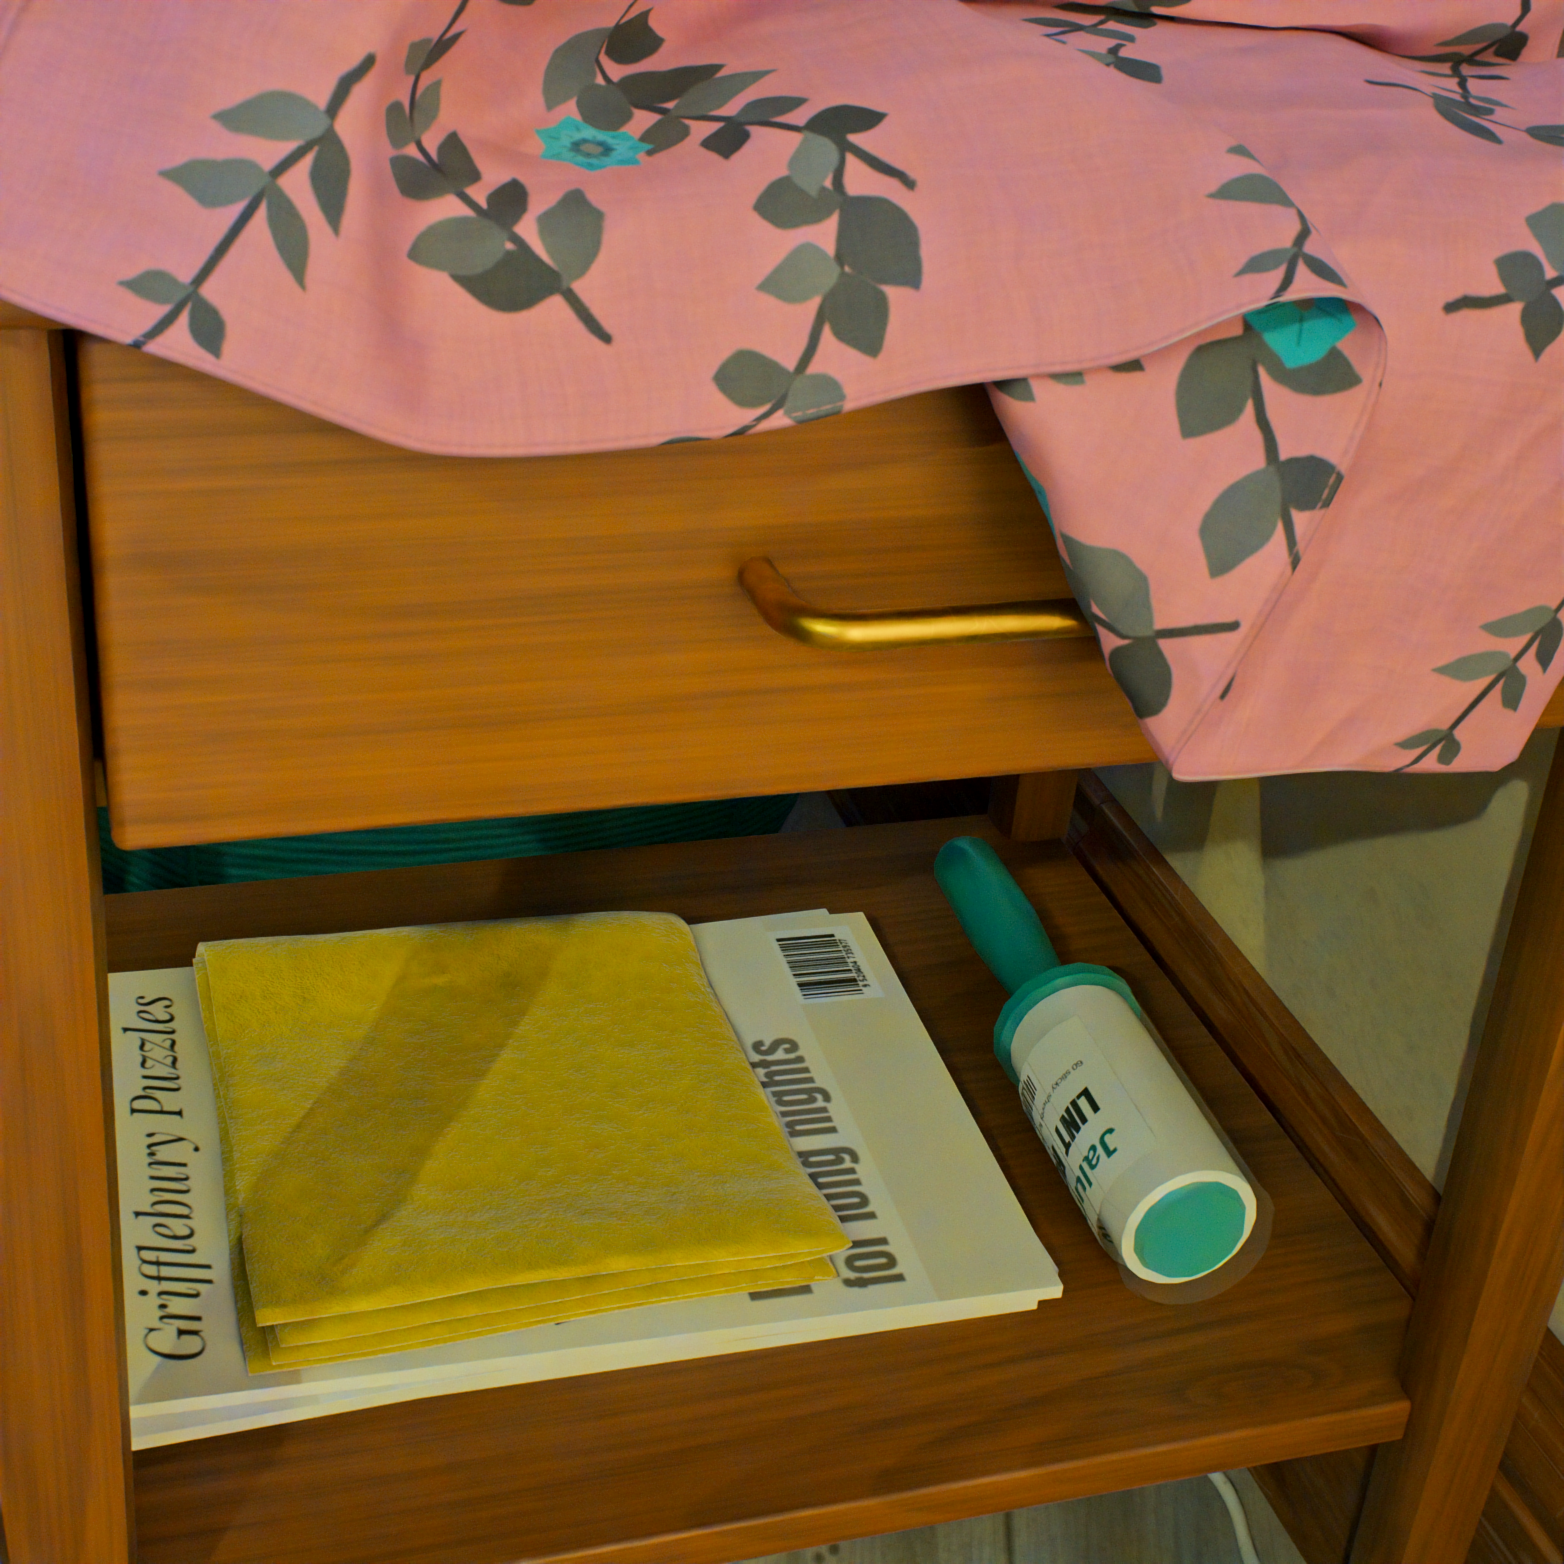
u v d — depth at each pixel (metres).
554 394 0.421
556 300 0.421
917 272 0.432
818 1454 0.680
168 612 0.451
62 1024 0.489
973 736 0.522
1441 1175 0.829
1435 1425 0.709
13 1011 0.484
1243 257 0.434
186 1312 0.688
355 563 0.457
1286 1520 0.916
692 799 0.508
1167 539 0.445
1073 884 0.958
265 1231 0.702
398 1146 0.746
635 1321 0.700
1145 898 1.011
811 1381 0.705
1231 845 0.956
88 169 0.394
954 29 0.468
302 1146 0.735
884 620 0.464
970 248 0.434
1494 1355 0.693
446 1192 0.729
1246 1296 0.753
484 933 0.836
